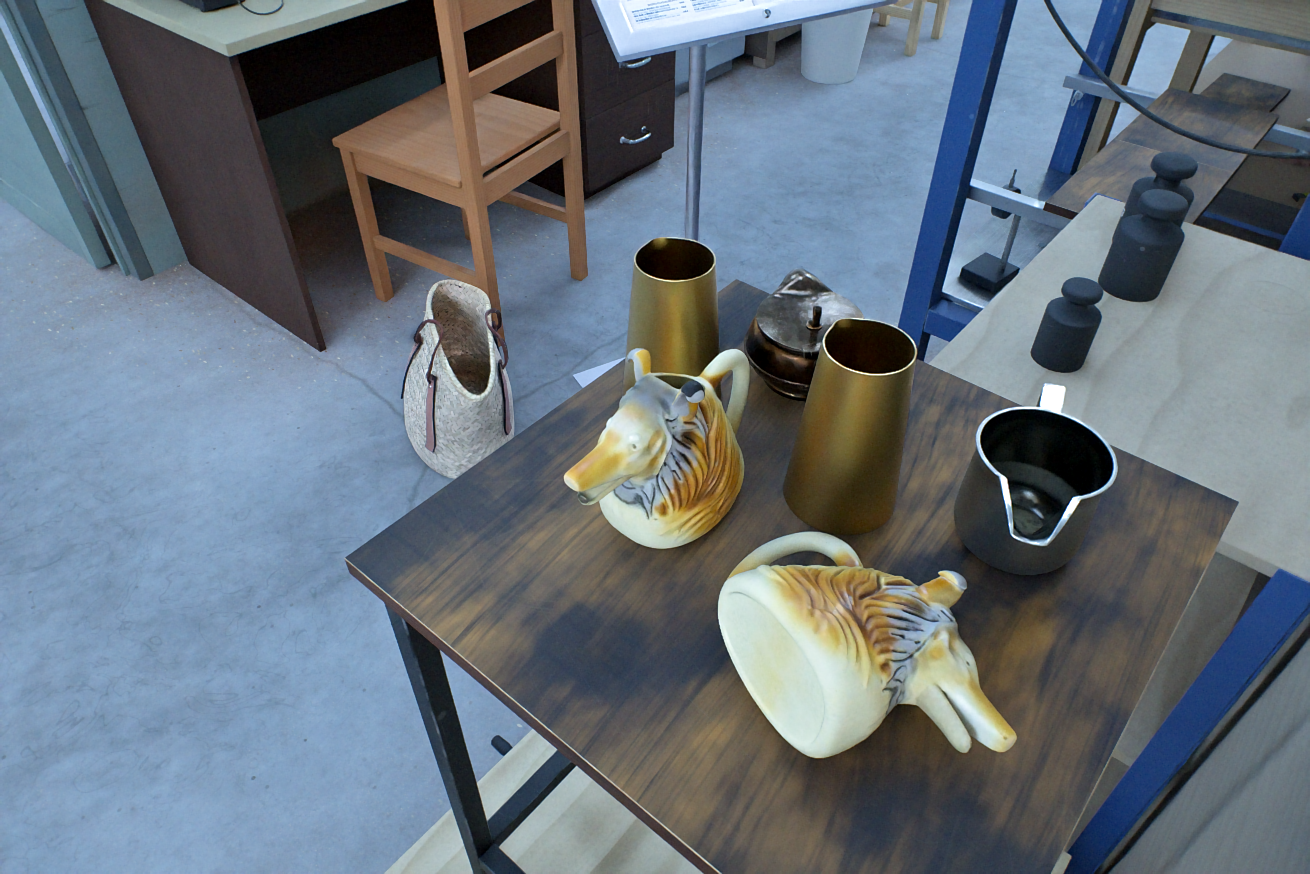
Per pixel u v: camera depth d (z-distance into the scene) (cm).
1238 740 79.0
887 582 46.7
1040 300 100.5
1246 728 78.6
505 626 51.1
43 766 142.9
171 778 141.4
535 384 211.9
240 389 210.7
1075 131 193.5
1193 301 100.3
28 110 217.6
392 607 53.4
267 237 205.4
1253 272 104.5
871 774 44.6
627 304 235.7
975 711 42.6
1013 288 102.2
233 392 209.9
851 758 45.3
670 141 288.2
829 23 324.8
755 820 43.0
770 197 277.5
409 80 281.0
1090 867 108.1
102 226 236.0
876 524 56.0
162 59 192.4
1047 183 195.8
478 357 202.4
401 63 269.0
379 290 234.6
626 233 261.9
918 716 46.9
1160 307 99.4
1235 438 84.0
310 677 154.6
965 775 44.6
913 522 56.8
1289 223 223.4
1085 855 107.6
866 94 334.5
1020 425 54.3
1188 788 88.9
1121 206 115.8
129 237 236.3
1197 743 87.5
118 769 142.5
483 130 211.0
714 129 312.8
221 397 208.6
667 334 57.6
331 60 251.4
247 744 145.6
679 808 43.4
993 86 139.0
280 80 242.7
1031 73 349.0
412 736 146.6
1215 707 83.9
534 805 86.4
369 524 180.0
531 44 193.6
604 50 247.1
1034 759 45.2
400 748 145.1
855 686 40.7
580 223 232.8
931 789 44.1
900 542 55.6
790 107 326.1
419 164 198.4
